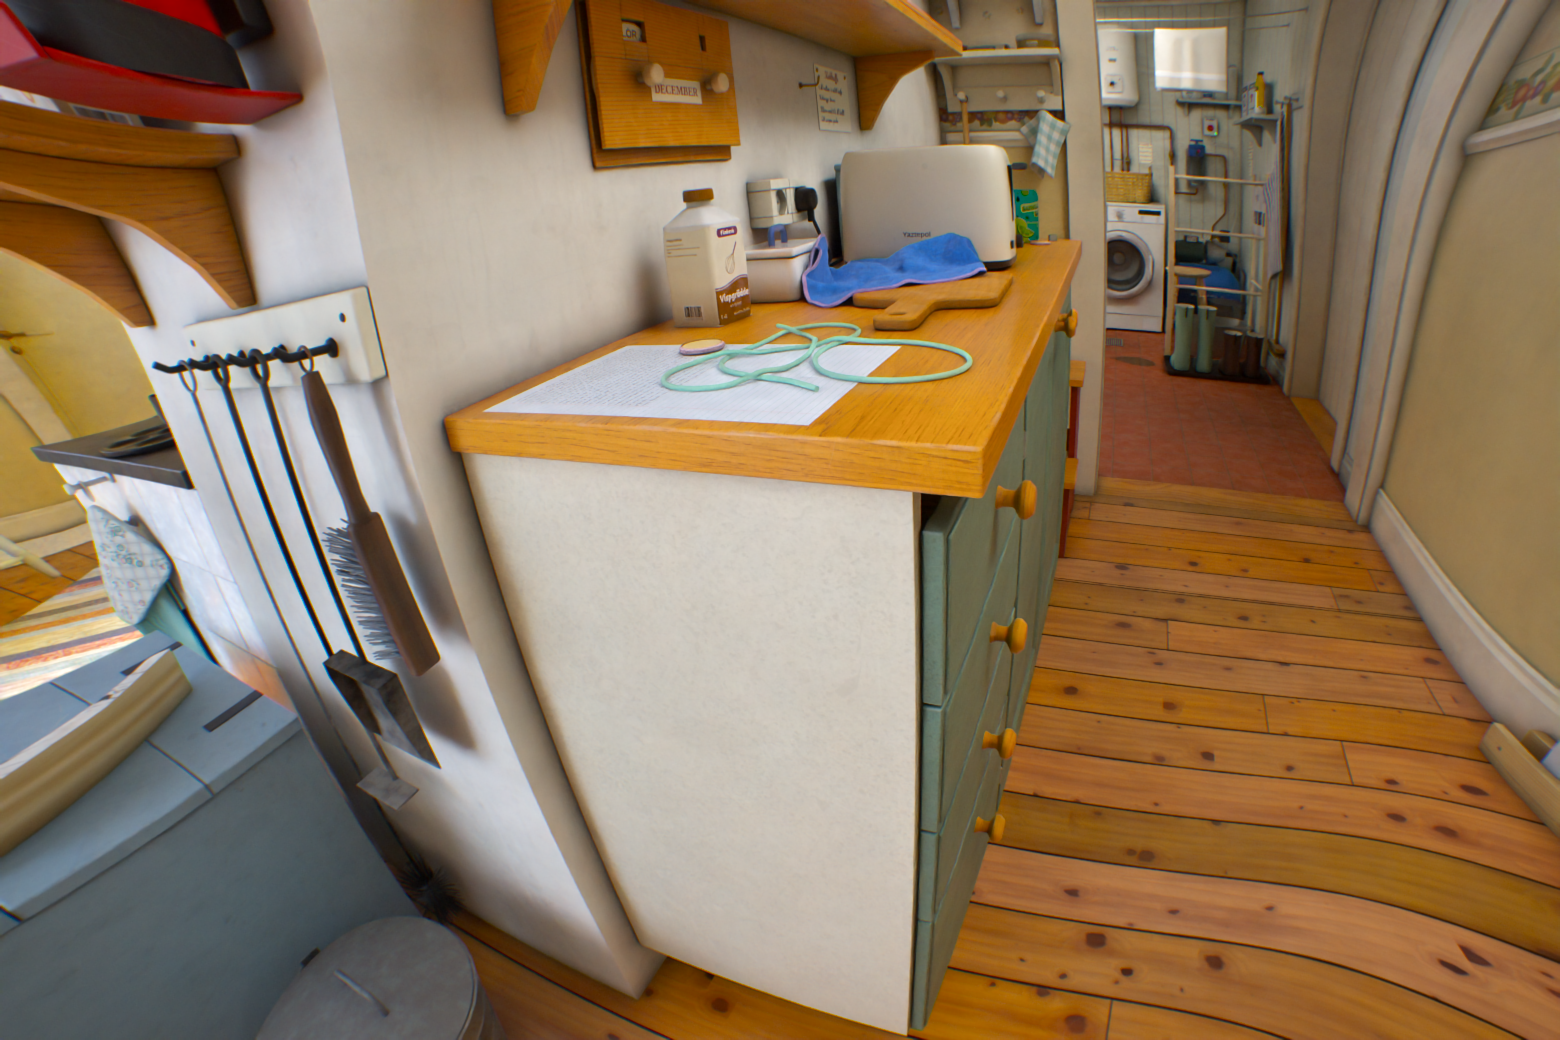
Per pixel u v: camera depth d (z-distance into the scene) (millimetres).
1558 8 1287
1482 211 1350
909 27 1038
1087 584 1827
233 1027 698
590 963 911
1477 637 1220
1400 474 1697
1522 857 913
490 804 775
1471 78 1378
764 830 648
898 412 459
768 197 990
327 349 496
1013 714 1150
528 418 531
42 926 561
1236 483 2274
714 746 619
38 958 564
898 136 1624
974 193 967
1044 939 948
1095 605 1737
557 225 665
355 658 662
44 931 562
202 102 391
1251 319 4041
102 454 963
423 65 481
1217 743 1249
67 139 400
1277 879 942
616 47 662
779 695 556
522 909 916
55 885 555
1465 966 793
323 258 492
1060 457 1574
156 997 634
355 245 470
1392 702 1231
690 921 806
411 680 719
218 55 378
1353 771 1099
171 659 787
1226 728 1281
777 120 1057
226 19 401
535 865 806
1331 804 1046
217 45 378
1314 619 1539
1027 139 1889
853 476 434
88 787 654
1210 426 2780
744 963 809
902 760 535
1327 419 2751
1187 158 4205
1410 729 1157
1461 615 1285
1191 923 913
